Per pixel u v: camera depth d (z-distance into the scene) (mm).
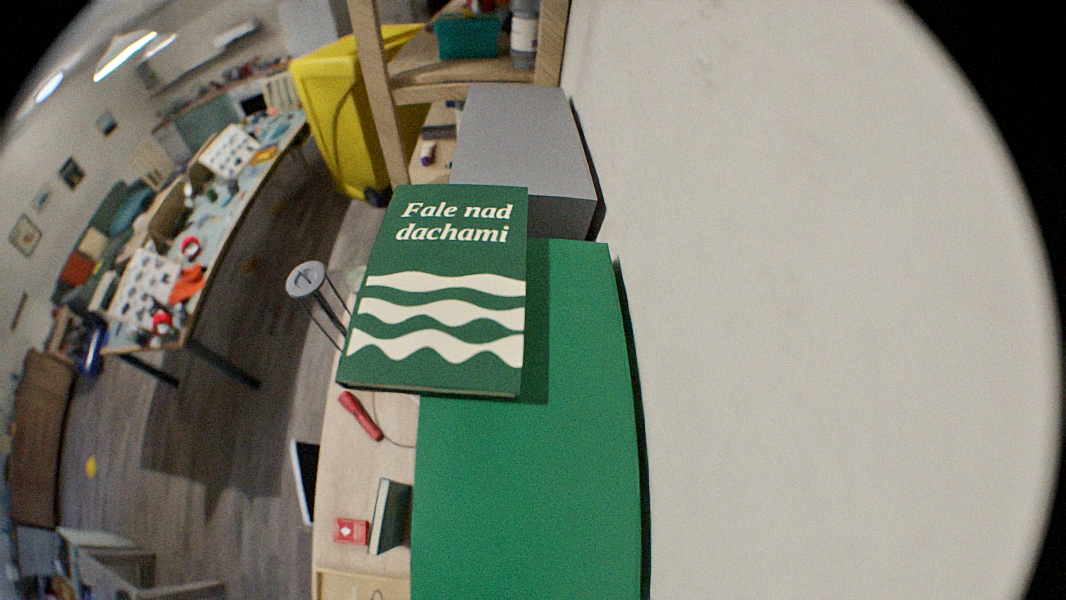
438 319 228
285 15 1505
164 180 2174
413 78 481
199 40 1384
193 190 1504
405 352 220
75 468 1560
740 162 110
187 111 2170
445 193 272
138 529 1492
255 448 1750
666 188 187
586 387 235
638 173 227
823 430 82
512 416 228
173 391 1853
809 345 90
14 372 935
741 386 132
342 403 885
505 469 216
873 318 59
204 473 1678
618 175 271
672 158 171
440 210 264
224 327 2022
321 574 758
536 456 219
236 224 1430
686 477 177
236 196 1497
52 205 1008
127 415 1773
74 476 1532
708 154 133
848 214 61
